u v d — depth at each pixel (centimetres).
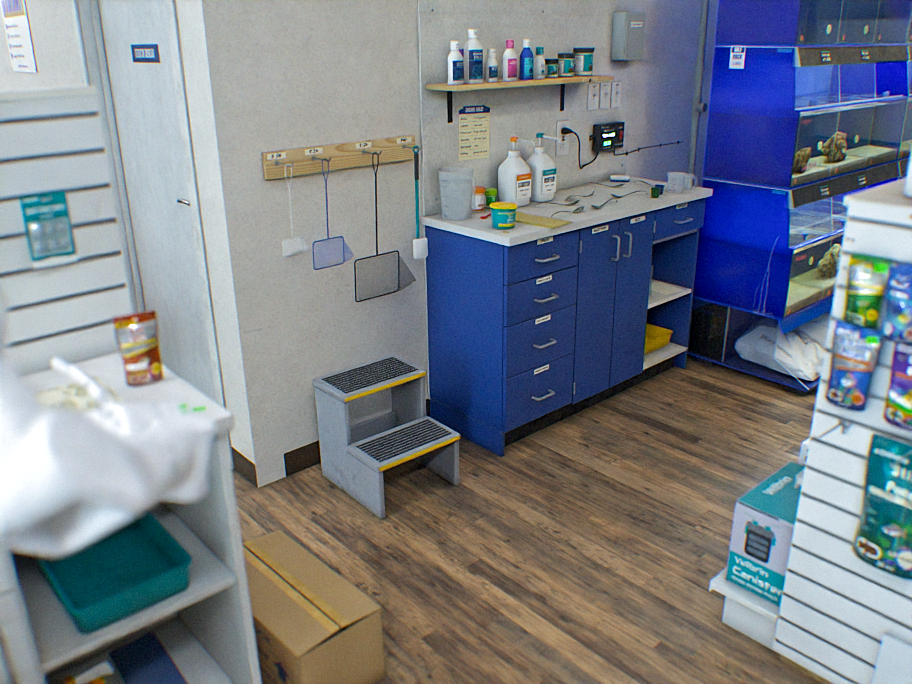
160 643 203.2
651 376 383.9
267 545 222.5
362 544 261.5
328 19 263.4
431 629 223.4
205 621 195.1
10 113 154.6
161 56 282.9
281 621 193.8
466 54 291.2
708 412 348.1
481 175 326.8
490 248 288.4
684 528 267.1
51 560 173.4
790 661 207.2
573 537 263.5
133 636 205.8
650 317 400.5
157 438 93.1
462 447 322.1
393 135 293.9
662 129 404.9
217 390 297.9
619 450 317.8
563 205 328.5
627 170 394.3
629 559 251.9
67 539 80.2
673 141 414.2
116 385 164.4
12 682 133.7
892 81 407.1
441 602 234.2
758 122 342.8
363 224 295.6
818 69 417.8
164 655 199.2
